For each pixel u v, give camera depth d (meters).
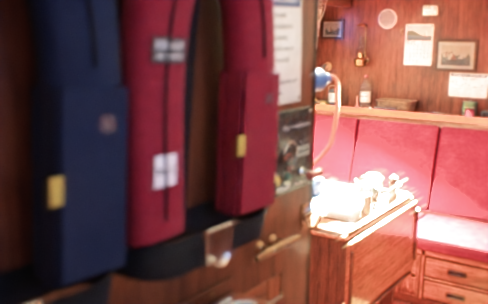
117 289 0.836
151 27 0.726
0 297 0.681
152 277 0.769
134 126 0.731
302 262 1.274
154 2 0.725
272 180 0.991
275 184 1.057
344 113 4.626
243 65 0.901
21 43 0.671
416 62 4.574
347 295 2.737
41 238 0.668
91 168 0.673
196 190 0.955
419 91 4.594
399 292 3.778
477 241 3.533
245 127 0.909
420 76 4.573
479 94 4.343
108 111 0.683
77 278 0.675
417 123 4.311
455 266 3.547
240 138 0.900
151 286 0.893
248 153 0.924
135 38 0.719
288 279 1.232
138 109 0.730
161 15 0.736
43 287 0.728
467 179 4.005
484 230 3.722
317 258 2.848
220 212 1.006
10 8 0.654
